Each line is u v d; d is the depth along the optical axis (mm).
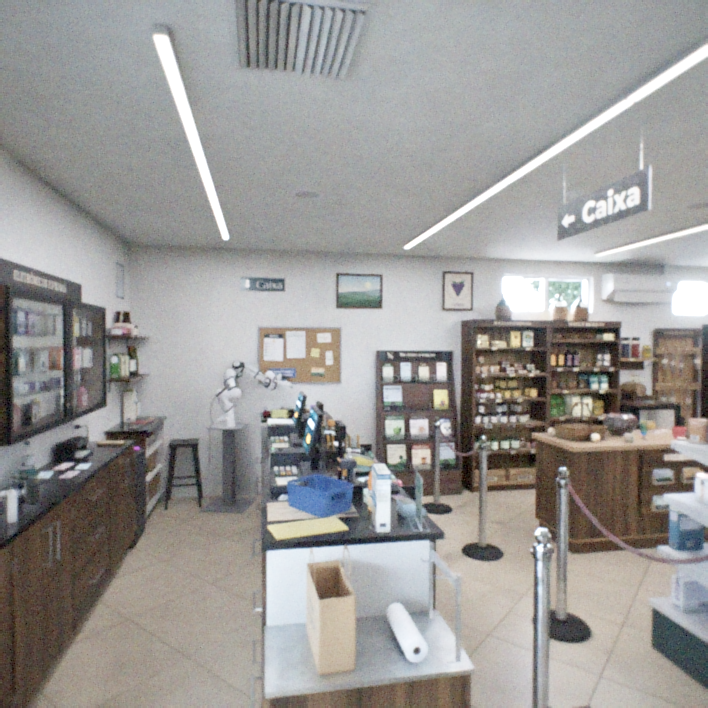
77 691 2463
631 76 1985
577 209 2805
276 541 1978
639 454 4178
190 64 1916
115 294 4901
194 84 2064
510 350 6203
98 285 4387
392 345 5964
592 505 4111
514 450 5875
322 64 1969
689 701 2415
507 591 3484
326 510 2249
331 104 2230
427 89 2094
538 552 1995
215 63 1908
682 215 4098
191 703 2385
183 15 1630
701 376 6709
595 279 6421
